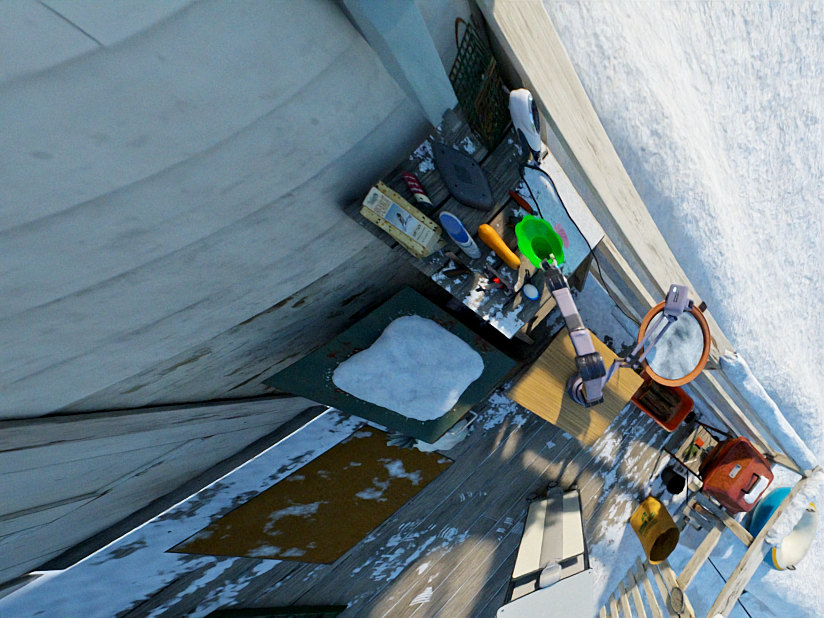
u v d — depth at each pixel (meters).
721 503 1.706
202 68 0.562
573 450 1.948
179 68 0.553
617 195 0.871
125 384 0.862
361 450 1.480
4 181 0.554
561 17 1.085
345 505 1.521
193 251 0.703
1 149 0.537
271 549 1.480
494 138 0.823
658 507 2.178
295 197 0.723
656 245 0.957
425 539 1.706
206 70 0.565
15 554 1.192
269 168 0.667
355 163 0.747
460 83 0.739
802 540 2.270
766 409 1.357
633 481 2.254
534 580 1.205
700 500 1.688
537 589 1.149
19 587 1.322
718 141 1.501
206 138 0.600
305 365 0.941
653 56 1.215
